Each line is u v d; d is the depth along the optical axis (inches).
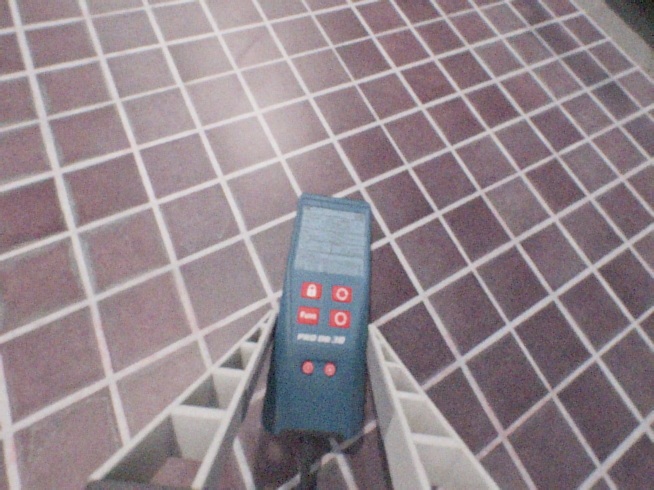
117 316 4.93
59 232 5.26
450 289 5.96
